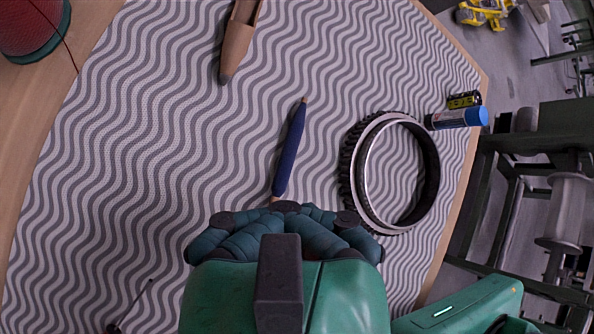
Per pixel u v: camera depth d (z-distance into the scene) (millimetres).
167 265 246
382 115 322
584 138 870
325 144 313
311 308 89
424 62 380
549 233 916
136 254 234
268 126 286
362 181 298
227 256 121
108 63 220
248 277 102
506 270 1889
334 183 318
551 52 2467
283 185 276
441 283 1500
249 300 92
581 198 825
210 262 110
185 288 109
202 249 127
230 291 97
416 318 316
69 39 202
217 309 94
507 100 1820
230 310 91
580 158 1000
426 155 368
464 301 341
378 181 344
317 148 309
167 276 246
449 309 326
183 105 251
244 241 130
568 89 2595
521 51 2005
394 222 357
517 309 362
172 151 248
